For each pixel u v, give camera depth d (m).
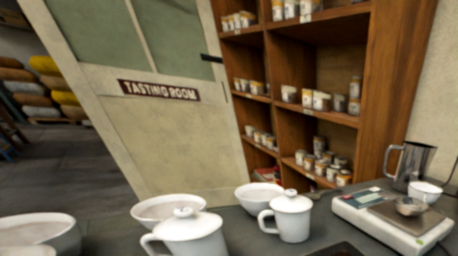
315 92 0.814
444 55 0.660
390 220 0.374
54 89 3.571
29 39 3.523
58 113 3.739
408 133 0.844
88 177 2.298
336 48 0.944
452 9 0.605
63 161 2.546
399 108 0.746
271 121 1.653
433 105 0.737
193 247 0.243
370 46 0.556
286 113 1.099
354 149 1.091
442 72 0.680
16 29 3.412
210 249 0.259
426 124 0.779
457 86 0.664
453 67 0.654
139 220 0.282
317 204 0.499
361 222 0.403
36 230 0.263
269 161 1.813
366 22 0.605
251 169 1.746
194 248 0.244
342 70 0.964
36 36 3.549
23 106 3.502
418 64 0.697
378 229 0.377
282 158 1.194
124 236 0.319
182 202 0.352
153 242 0.317
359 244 0.385
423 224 0.376
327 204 0.506
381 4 0.514
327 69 1.028
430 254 0.389
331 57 0.983
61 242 0.239
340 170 0.928
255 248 0.337
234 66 1.339
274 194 0.442
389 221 0.376
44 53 3.671
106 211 1.834
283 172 1.265
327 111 0.858
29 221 0.258
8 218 0.246
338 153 1.196
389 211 0.402
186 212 0.238
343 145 1.141
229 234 0.358
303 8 0.721
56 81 3.518
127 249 0.298
